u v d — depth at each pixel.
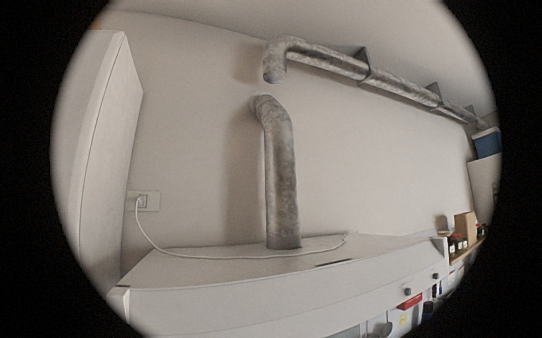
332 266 0.433
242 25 1.046
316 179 1.016
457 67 1.345
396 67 1.399
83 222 0.365
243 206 0.833
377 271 0.452
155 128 0.779
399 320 0.967
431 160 1.520
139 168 0.716
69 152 0.360
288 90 1.111
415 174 1.372
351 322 0.368
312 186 0.995
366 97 1.382
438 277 0.493
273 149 0.743
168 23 0.933
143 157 0.732
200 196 0.777
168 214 0.714
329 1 0.917
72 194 0.344
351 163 1.143
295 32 1.107
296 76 1.167
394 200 1.205
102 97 0.432
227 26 1.045
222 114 0.913
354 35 1.127
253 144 0.932
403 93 1.360
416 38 1.119
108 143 0.495
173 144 0.791
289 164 0.731
